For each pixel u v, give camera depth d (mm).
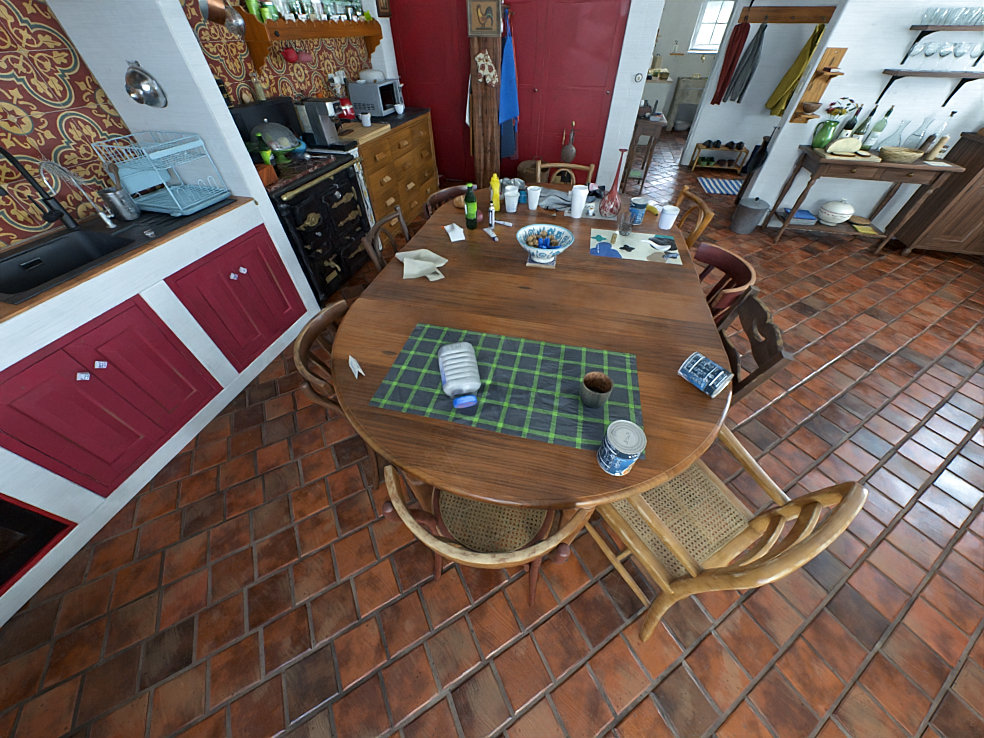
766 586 1293
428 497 1217
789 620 1219
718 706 1067
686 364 991
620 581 1306
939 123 2768
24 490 1200
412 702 1073
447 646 1171
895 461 1662
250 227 1853
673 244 1674
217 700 1076
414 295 1362
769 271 2939
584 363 1087
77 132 1564
